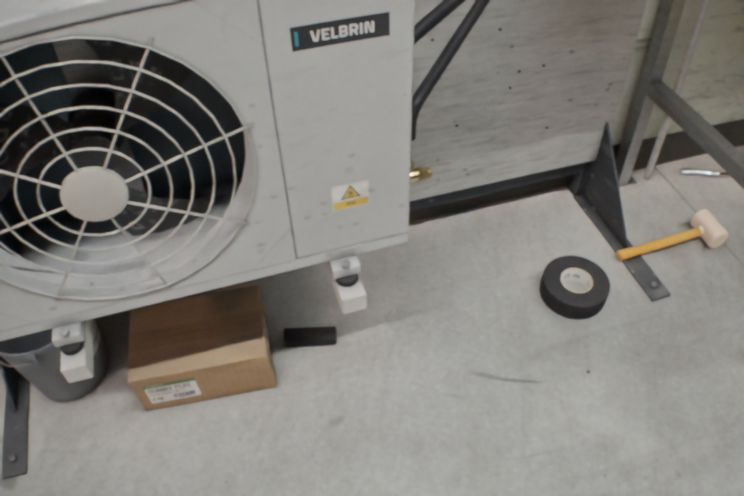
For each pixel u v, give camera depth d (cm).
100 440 128.6
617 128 170.9
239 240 96.6
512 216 173.3
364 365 141.1
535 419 130.6
